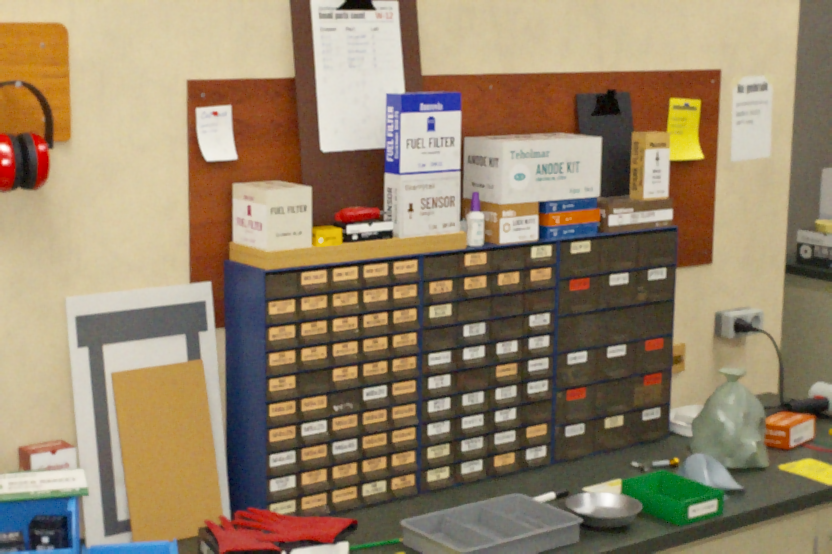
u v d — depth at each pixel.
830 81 5.707
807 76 5.622
